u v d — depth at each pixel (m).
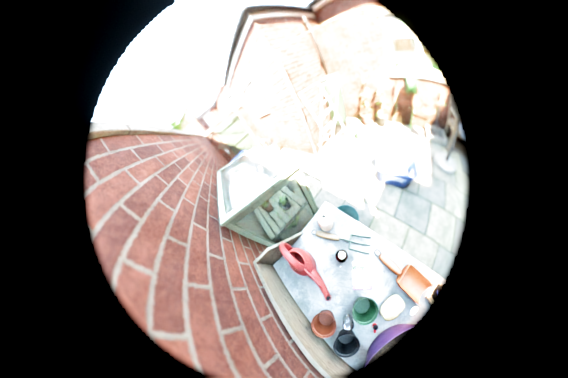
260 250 0.616
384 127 1.550
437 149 0.598
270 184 0.489
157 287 0.083
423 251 0.389
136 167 0.188
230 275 0.276
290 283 0.405
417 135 0.960
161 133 0.456
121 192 0.108
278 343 0.137
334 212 0.522
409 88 0.679
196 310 0.110
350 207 1.051
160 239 0.162
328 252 0.417
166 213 0.230
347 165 1.622
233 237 0.491
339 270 0.341
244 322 0.157
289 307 0.280
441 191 0.435
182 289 0.125
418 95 0.672
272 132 3.065
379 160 1.150
